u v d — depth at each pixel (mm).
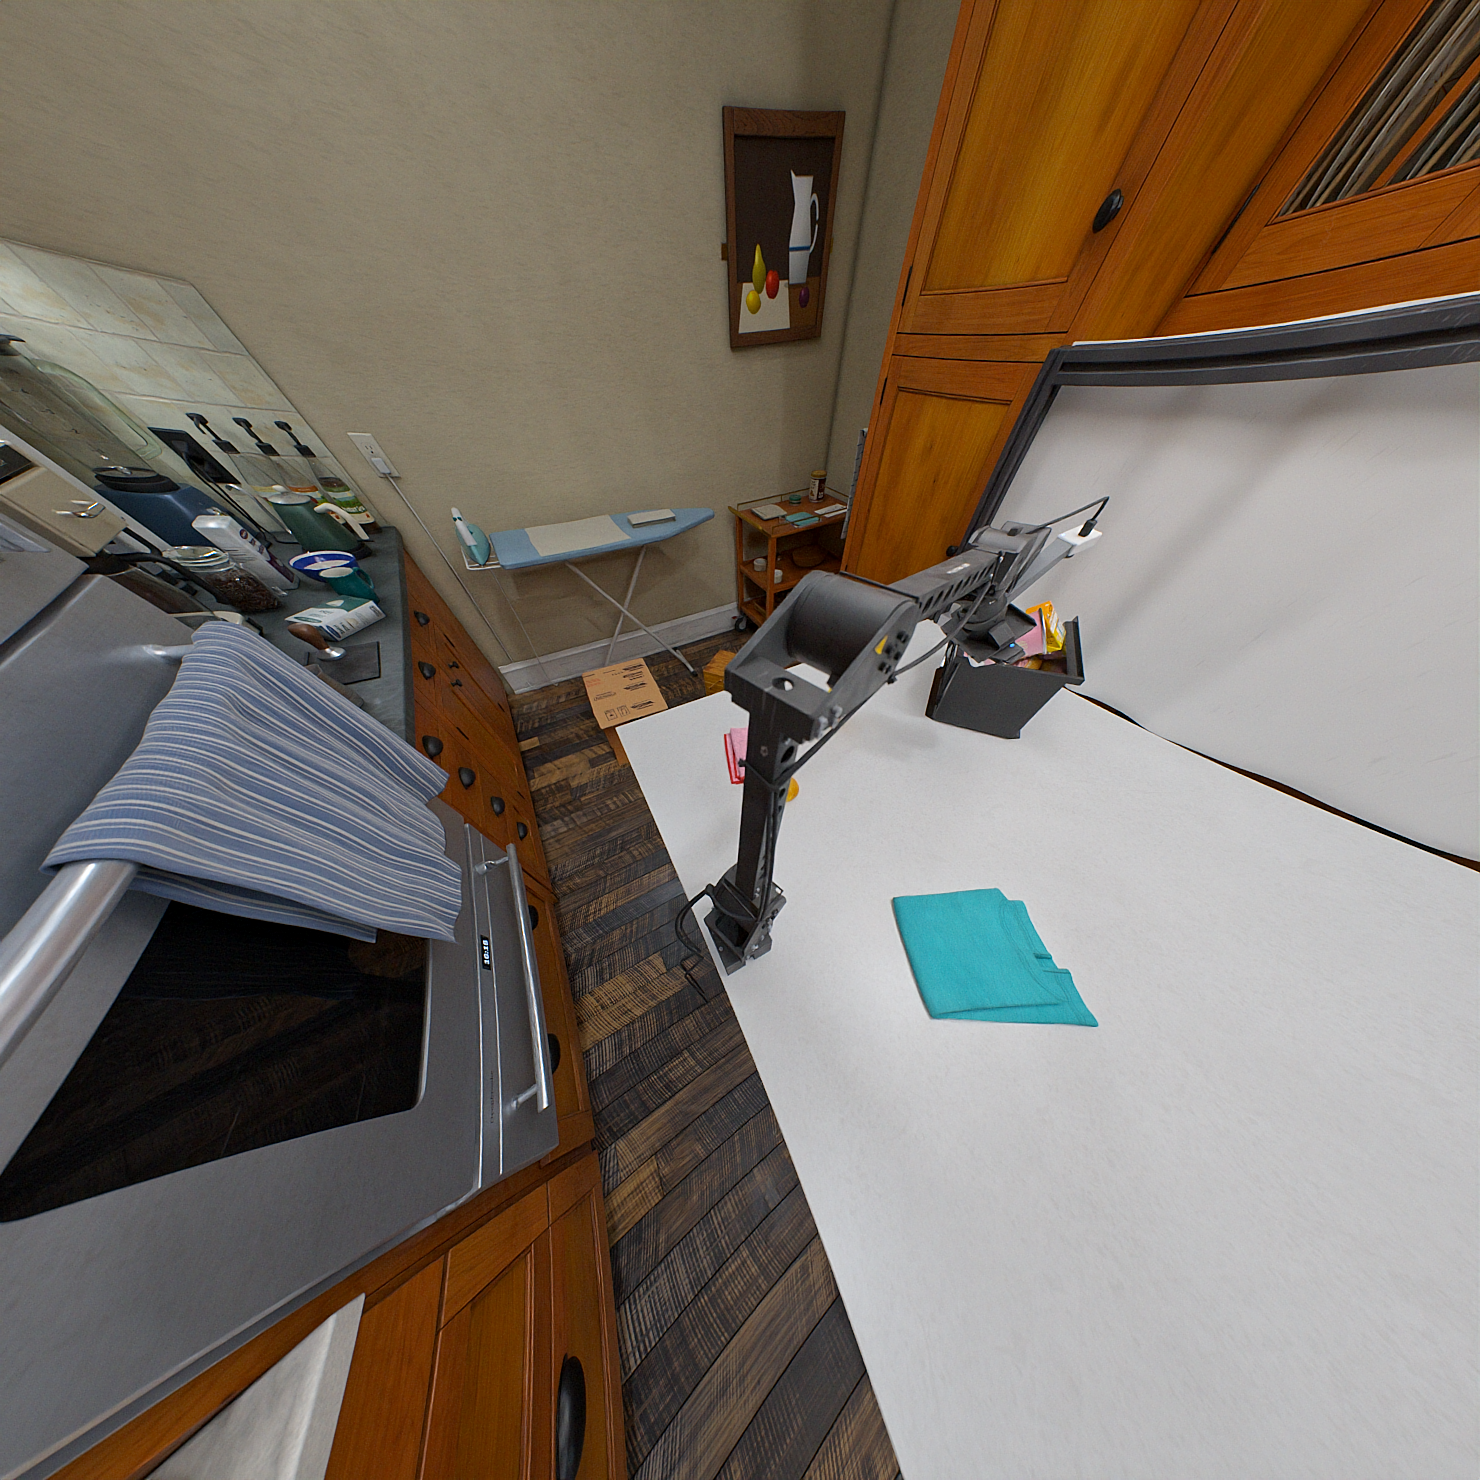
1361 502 683
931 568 391
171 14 1190
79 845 351
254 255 1334
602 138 1453
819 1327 977
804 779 856
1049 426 920
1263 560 752
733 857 735
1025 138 976
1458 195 840
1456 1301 471
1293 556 732
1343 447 677
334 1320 435
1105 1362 426
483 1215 676
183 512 1423
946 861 724
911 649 1173
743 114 1553
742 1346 966
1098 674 976
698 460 2081
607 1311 890
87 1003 363
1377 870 723
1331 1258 474
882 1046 549
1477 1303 472
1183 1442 412
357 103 1286
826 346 2060
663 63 1450
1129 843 747
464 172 1380
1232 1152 508
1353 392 666
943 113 1075
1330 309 916
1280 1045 570
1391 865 729
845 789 836
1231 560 772
